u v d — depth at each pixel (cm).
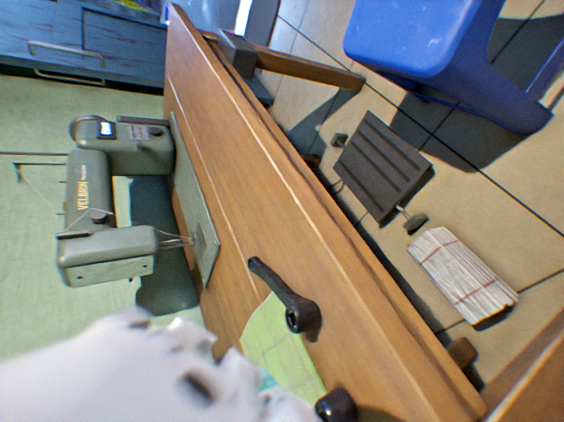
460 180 82.1
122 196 88.8
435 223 89.6
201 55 52.1
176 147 75.5
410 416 19.1
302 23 139.2
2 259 63.8
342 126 121.5
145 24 175.4
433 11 43.9
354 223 120.2
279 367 35.1
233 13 208.5
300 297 29.0
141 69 134.8
